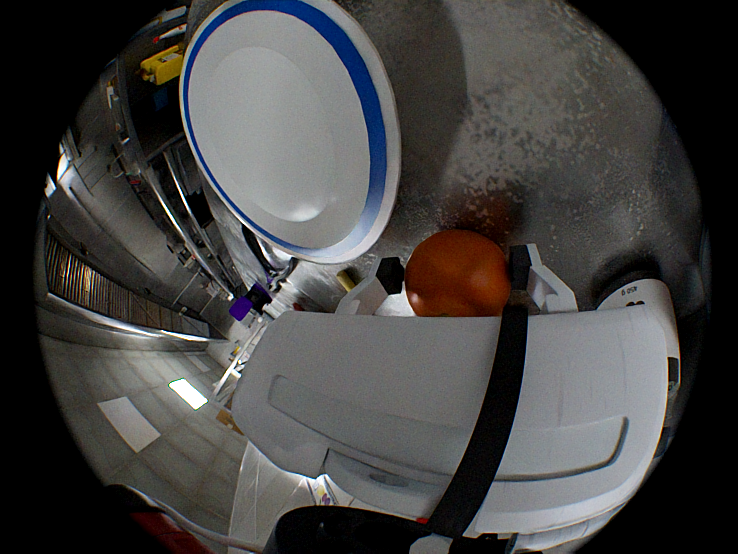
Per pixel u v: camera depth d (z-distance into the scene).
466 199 0.104
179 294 3.307
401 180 0.116
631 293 0.052
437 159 0.095
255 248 0.305
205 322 4.876
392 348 0.074
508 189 0.086
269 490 0.454
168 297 2.936
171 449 0.879
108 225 0.958
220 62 0.069
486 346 0.059
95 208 0.657
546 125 0.051
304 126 0.105
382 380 0.067
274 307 0.814
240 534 0.250
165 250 2.302
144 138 0.688
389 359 0.072
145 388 1.280
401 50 0.055
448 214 0.118
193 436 1.377
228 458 1.504
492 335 0.060
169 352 2.728
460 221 0.118
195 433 1.462
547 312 0.061
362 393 0.067
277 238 0.232
